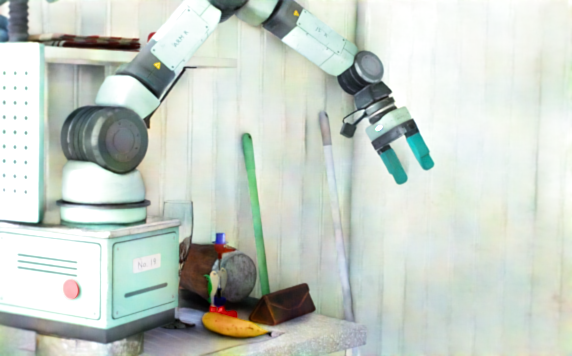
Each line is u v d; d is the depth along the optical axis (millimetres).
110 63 2047
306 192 2661
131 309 1569
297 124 2618
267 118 2538
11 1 1582
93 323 1531
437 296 2577
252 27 2479
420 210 2610
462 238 2511
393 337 2695
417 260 2623
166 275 1652
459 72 2501
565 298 2296
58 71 2090
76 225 1555
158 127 2289
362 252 2771
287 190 2608
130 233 1554
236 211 2483
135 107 1625
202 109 2380
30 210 1584
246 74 2475
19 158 1590
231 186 2465
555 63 2296
